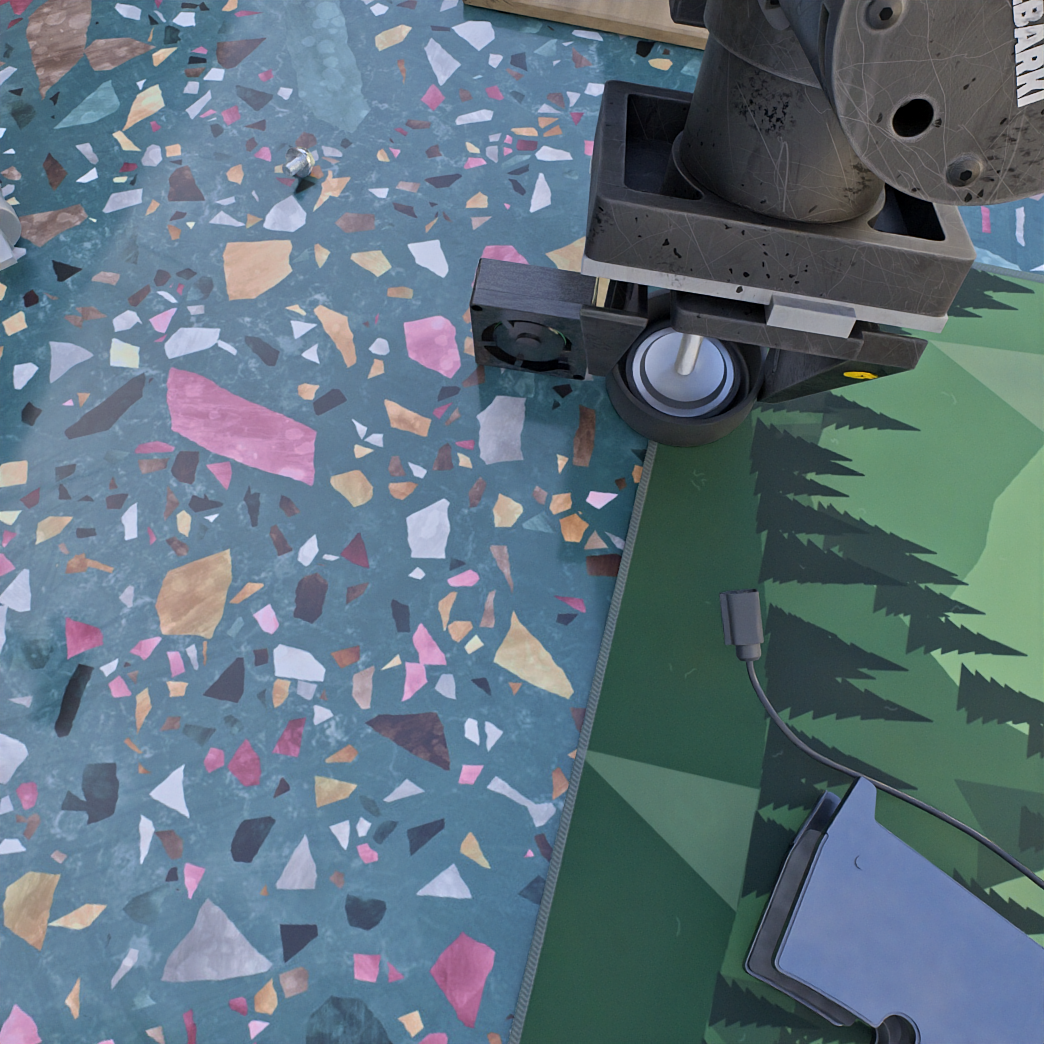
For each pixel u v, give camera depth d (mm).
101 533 376
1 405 395
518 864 335
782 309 265
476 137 440
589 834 336
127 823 340
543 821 340
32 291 413
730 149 250
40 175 434
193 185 431
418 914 330
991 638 358
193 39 460
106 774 346
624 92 295
